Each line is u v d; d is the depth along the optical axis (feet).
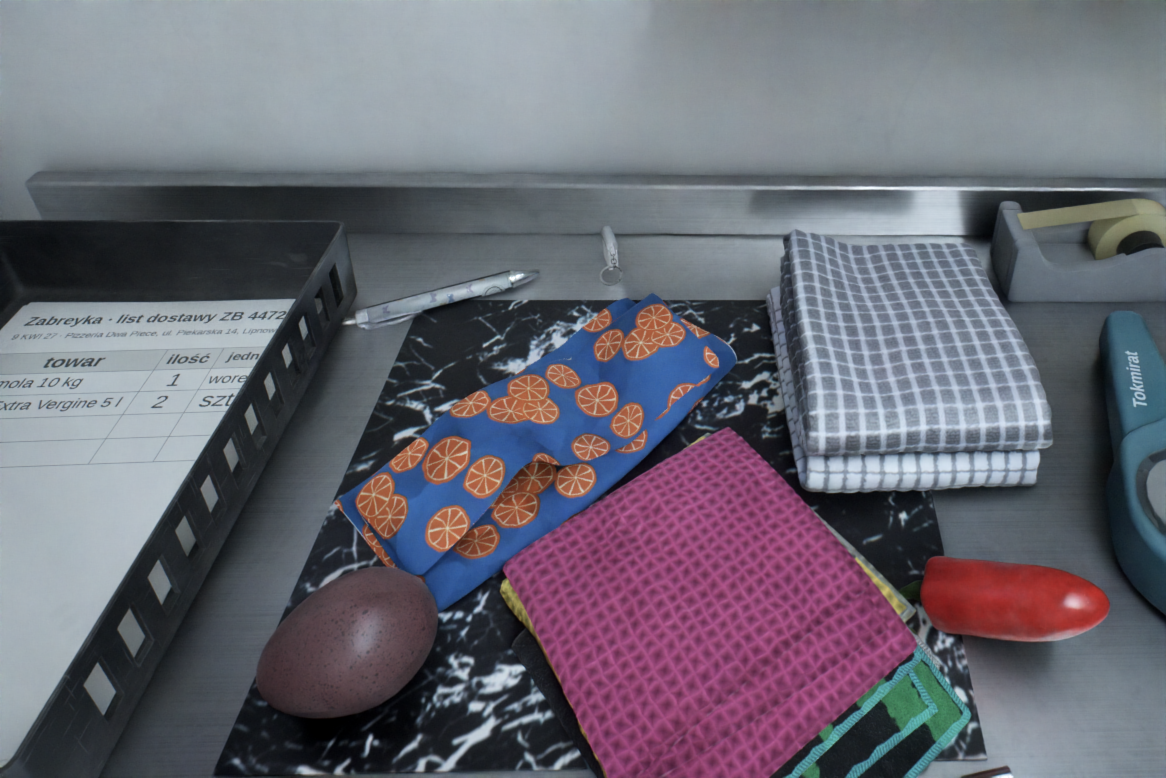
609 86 2.220
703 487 1.594
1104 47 2.210
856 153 2.353
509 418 1.724
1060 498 1.733
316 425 1.823
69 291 2.112
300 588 1.524
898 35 2.173
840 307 1.835
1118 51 2.217
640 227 2.369
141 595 1.356
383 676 1.289
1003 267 2.220
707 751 1.252
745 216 2.361
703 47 2.172
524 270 2.188
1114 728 1.384
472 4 2.091
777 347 2.003
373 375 1.941
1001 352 1.742
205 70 2.158
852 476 1.644
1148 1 2.147
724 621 1.382
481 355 1.990
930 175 2.399
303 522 1.637
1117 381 1.847
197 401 1.846
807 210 2.358
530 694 1.391
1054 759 1.345
